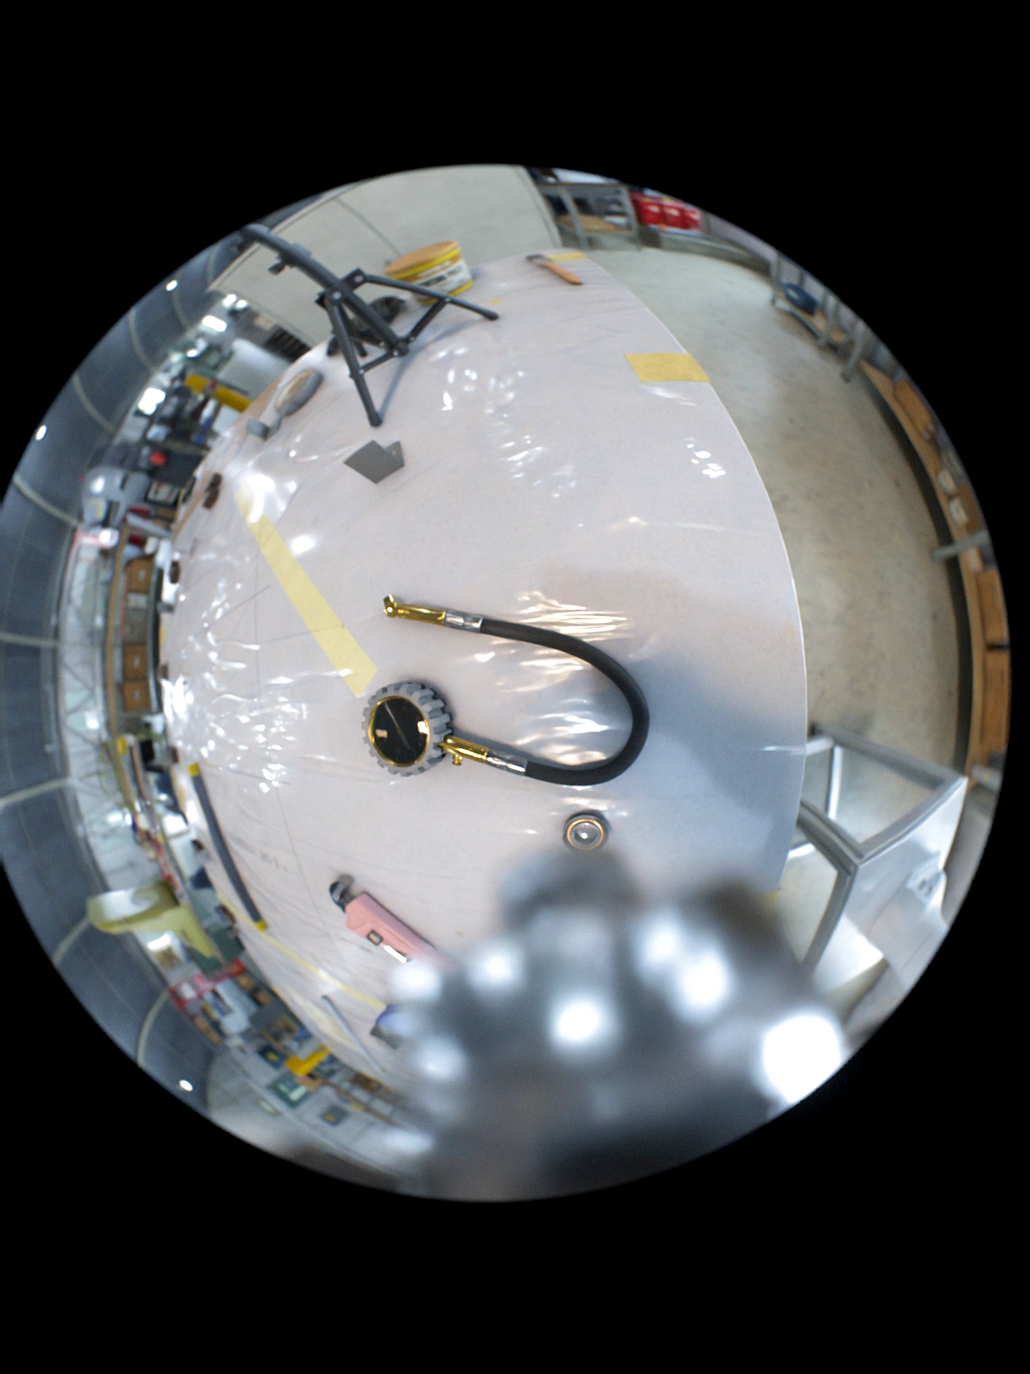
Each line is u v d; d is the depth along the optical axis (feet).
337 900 0.967
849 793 1.924
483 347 0.705
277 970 1.675
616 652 0.667
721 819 0.591
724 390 2.067
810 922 1.947
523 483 0.710
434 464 0.792
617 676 0.633
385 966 1.034
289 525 1.031
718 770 0.594
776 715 0.537
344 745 0.958
